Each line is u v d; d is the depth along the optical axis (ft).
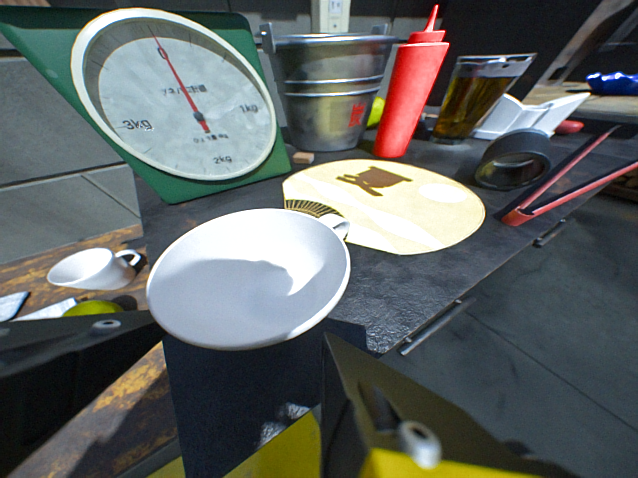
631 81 1.351
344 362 0.214
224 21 0.567
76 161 1.221
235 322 0.364
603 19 1.498
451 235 0.605
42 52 0.456
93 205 1.447
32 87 0.945
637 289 2.865
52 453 0.683
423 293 0.473
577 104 1.012
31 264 1.358
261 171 0.889
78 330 0.182
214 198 0.839
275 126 0.776
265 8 1.130
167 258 0.297
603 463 1.697
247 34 0.607
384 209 0.719
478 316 2.667
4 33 0.427
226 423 0.317
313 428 1.900
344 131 1.076
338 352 0.239
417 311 0.441
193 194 0.803
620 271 3.099
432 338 2.486
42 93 0.972
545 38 1.173
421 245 0.578
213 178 0.775
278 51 0.817
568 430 1.850
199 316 0.298
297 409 0.326
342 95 0.898
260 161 0.828
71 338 0.173
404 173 0.929
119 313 0.240
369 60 0.812
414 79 0.765
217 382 0.358
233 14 0.574
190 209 0.783
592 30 1.550
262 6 1.119
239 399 0.339
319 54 0.766
